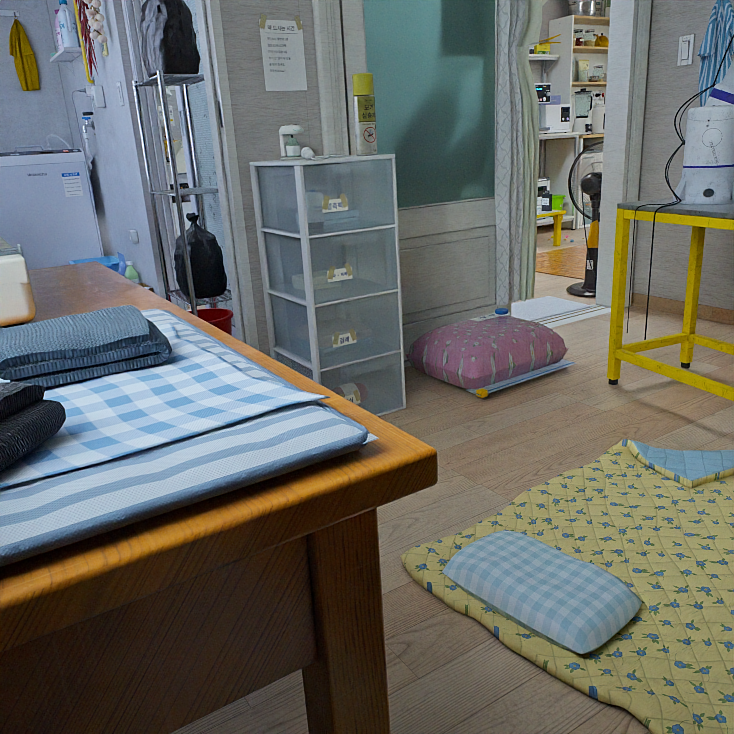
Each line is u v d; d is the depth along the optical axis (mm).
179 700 355
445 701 1103
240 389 423
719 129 1982
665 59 3031
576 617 1162
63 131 4993
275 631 378
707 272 3081
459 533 1525
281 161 1984
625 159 3171
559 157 6152
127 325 477
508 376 2431
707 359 2606
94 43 3869
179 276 2677
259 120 2184
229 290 2772
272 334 2328
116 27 3423
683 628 1213
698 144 2025
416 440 382
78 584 279
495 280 2962
